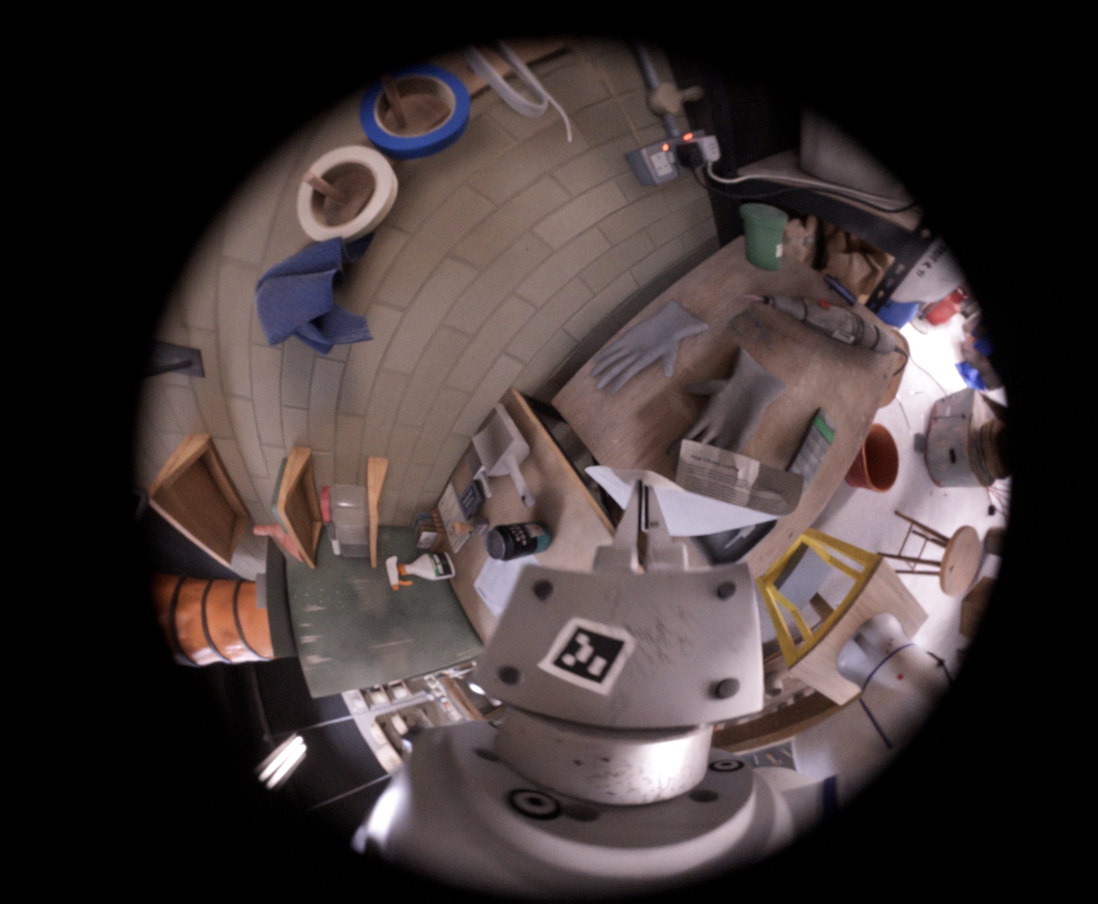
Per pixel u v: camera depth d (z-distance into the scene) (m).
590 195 0.142
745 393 0.251
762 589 0.582
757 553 0.232
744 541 0.246
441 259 0.168
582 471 1.066
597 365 0.401
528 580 0.063
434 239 0.129
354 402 0.250
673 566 0.065
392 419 0.345
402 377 0.298
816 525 0.561
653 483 0.110
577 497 0.360
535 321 0.373
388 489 0.465
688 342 0.317
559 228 0.202
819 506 0.168
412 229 0.093
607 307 0.415
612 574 0.060
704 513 0.166
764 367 0.235
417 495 0.560
